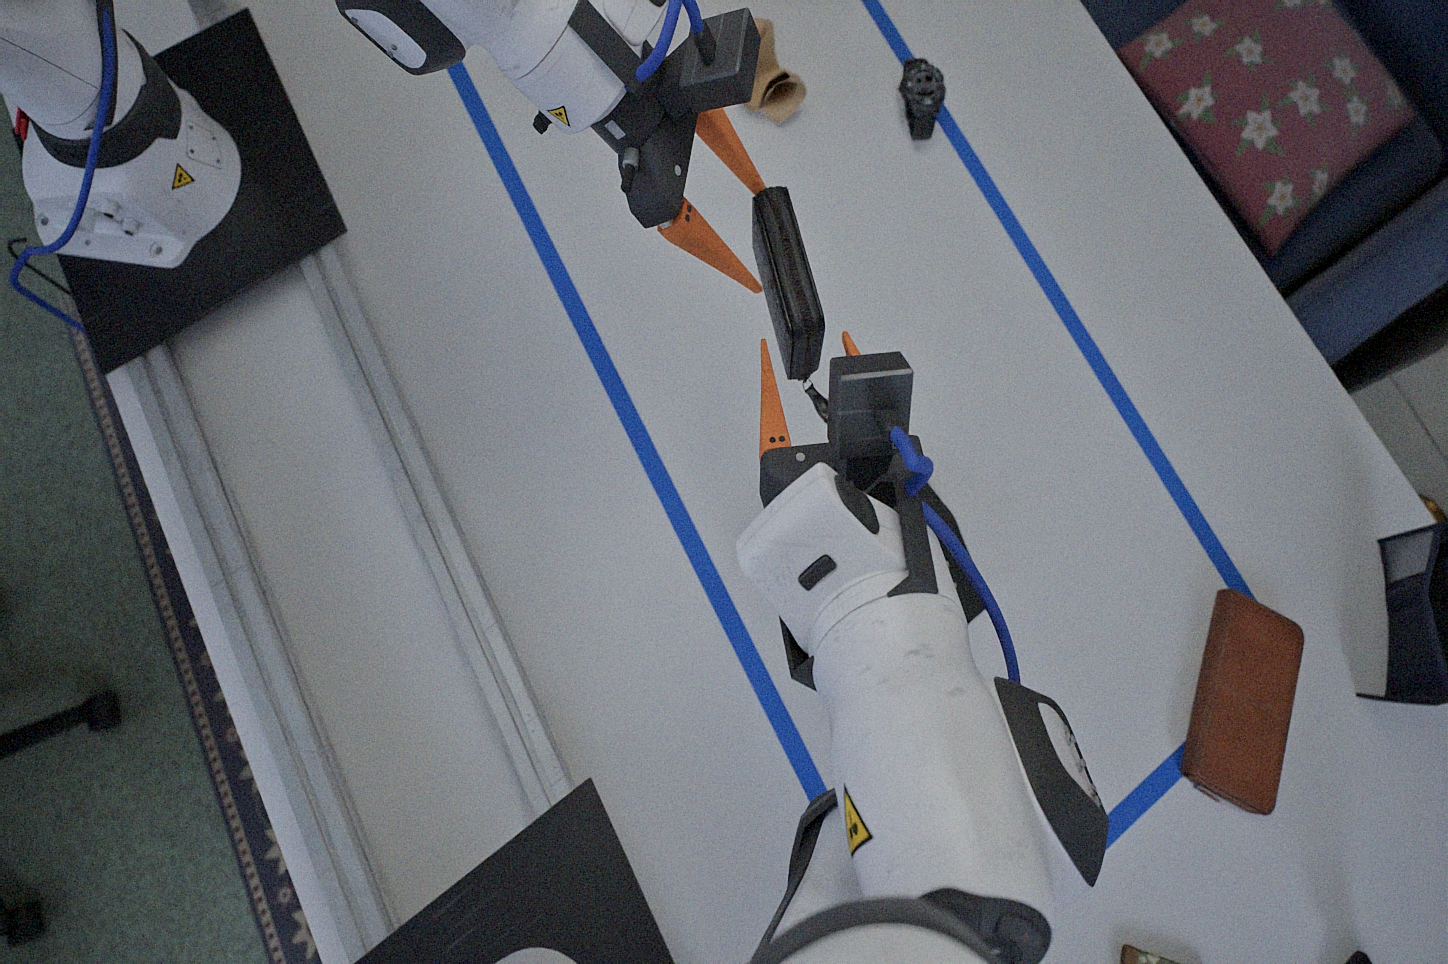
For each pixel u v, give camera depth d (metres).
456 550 0.809
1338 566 0.909
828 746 0.828
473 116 0.966
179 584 1.516
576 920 0.734
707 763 0.817
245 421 0.865
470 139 0.959
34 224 1.664
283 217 0.871
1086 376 0.942
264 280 0.858
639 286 0.930
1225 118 1.284
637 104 0.480
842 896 0.403
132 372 0.828
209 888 1.409
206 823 1.432
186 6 0.975
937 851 0.307
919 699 0.341
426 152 0.951
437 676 0.819
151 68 0.754
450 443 0.874
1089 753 0.844
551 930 0.731
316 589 0.830
